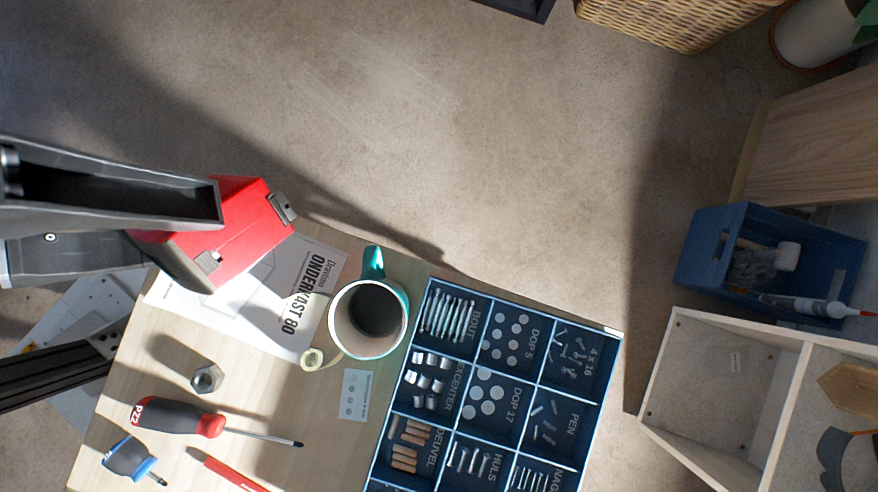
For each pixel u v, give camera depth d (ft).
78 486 1.432
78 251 0.706
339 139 4.078
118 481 1.432
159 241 0.590
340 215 4.043
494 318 1.441
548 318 1.410
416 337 1.439
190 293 1.454
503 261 4.018
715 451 3.551
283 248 1.460
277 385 1.446
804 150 3.514
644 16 3.769
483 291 1.459
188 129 4.087
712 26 3.576
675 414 3.656
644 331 3.982
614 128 4.074
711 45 4.110
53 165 0.447
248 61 4.117
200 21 4.137
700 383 3.668
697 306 3.992
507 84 4.098
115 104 4.101
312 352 1.393
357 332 1.354
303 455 1.435
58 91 4.109
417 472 1.418
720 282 3.355
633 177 4.051
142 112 4.097
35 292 4.018
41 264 0.656
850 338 3.306
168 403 1.381
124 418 1.442
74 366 2.011
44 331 2.460
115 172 0.500
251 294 1.453
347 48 4.120
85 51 4.127
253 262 0.712
